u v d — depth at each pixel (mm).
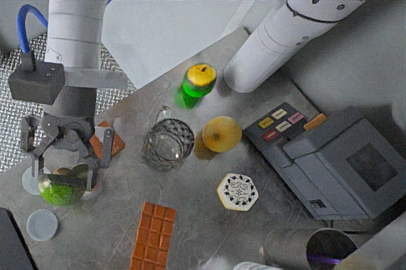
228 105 648
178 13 895
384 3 447
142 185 607
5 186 609
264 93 654
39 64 257
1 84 1661
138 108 648
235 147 624
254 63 557
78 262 571
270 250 546
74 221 590
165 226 576
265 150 601
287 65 659
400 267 156
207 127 580
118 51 1483
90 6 309
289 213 590
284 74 666
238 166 614
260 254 571
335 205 513
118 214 593
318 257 490
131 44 1305
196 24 851
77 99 343
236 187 591
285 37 472
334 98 605
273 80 662
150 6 1006
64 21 312
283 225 584
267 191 601
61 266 569
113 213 593
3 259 556
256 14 656
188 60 676
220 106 648
